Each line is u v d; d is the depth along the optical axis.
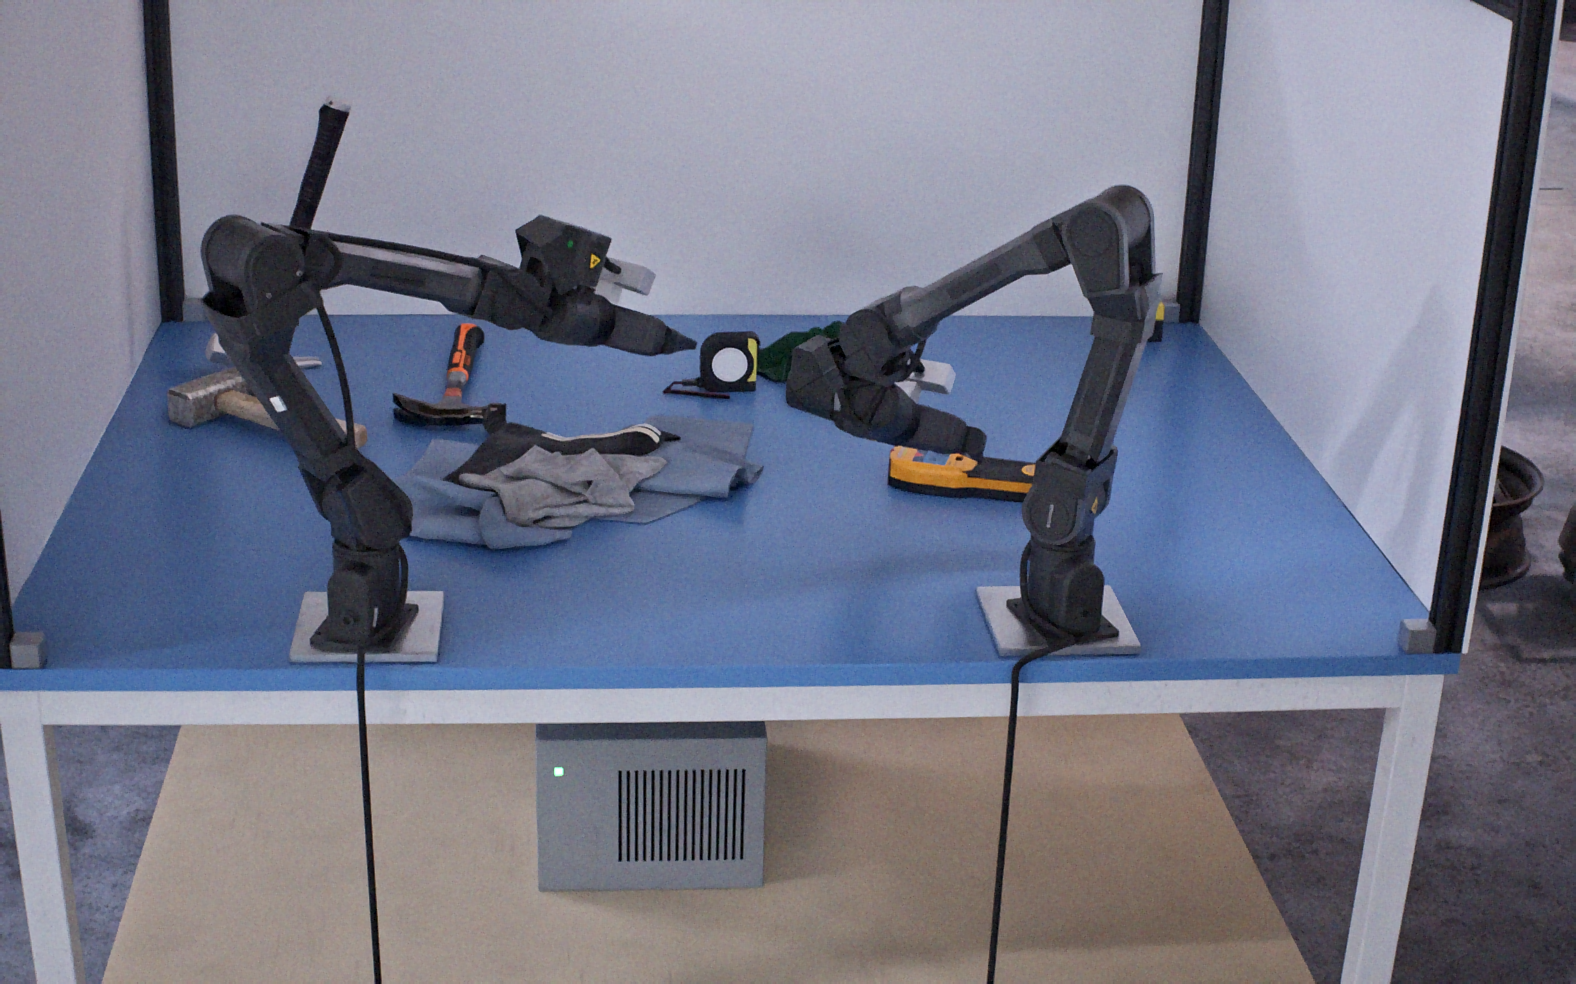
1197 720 3.760
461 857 2.852
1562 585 4.316
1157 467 2.680
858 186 3.110
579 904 2.762
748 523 2.483
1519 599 4.249
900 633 2.241
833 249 3.141
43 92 2.344
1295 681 2.239
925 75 3.059
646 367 2.947
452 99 3.010
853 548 2.430
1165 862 2.897
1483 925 3.190
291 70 2.973
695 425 2.750
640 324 2.286
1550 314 5.970
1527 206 2.058
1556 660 4.007
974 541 2.458
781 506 2.530
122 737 3.570
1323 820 3.462
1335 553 2.459
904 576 2.367
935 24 3.033
